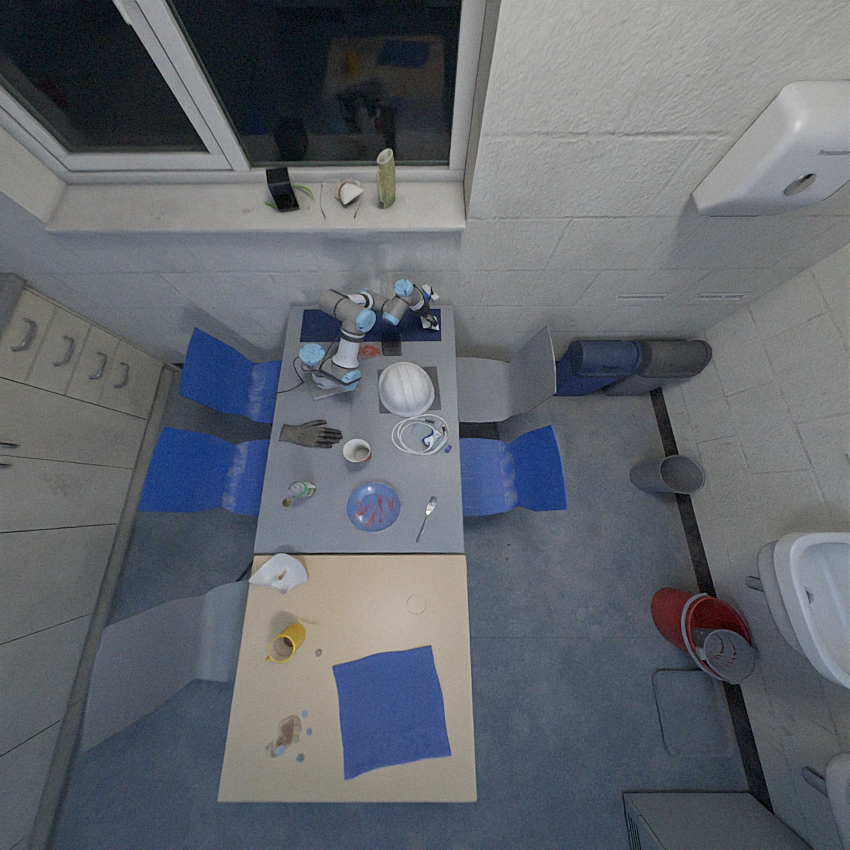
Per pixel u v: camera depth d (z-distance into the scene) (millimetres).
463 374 1540
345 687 914
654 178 839
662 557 1687
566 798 1384
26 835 1235
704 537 1604
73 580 1403
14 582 1201
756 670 1357
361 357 1256
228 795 843
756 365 1350
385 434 1156
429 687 911
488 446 1431
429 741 874
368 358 1255
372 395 1205
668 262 1137
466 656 939
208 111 833
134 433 1705
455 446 1140
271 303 1366
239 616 1229
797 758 1210
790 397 1226
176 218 971
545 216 950
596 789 1393
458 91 794
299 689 916
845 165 679
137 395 1724
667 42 589
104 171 991
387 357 1256
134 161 960
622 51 600
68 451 1387
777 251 1088
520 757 1429
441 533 1047
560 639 1572
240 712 900
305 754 869
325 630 962
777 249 1080
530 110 691
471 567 1677
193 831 1357
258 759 867
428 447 1140
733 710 1459
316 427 1149
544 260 1126
